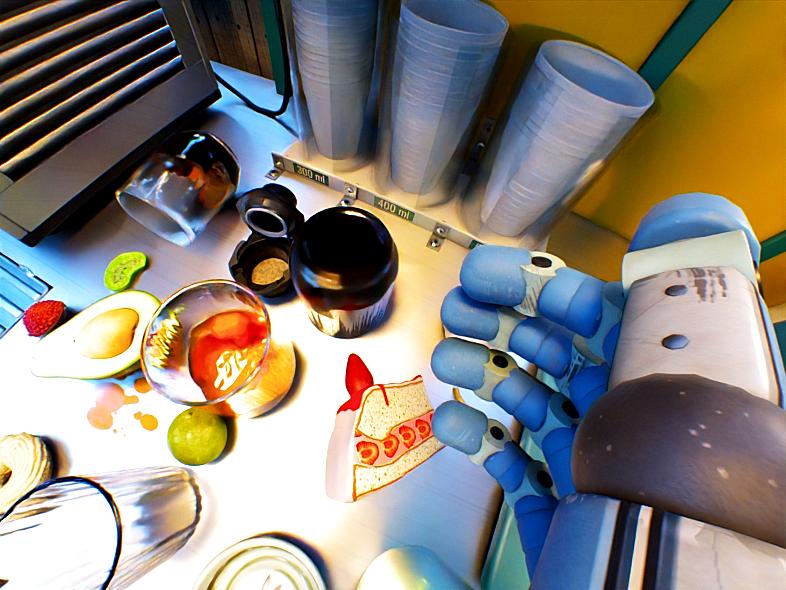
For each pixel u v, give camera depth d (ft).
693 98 0.789
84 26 0.728
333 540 0.686
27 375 0.743
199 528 0.657
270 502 0.705
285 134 1.295
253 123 1.307
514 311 0.267
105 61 0.812
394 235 1.113
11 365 0.747
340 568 0.661
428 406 0.825
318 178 1.153
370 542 0.694
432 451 0.732
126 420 0.736
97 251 0.938
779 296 1.128
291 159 1.130
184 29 0.977
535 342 0.248
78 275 0.892
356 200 1.166
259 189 0.757
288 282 0.861
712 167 0.902
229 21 1.451
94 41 0.760
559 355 0.234
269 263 0.975
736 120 0.777
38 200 0.811
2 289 1.031
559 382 0.244
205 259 0.978
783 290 1.100
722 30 0.652
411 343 0.941
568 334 0.239
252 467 0.735
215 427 0.674
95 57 0.888
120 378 0.778
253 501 0.701
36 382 0.739
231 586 0.595
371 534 0.702
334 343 0.911
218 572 0.590
